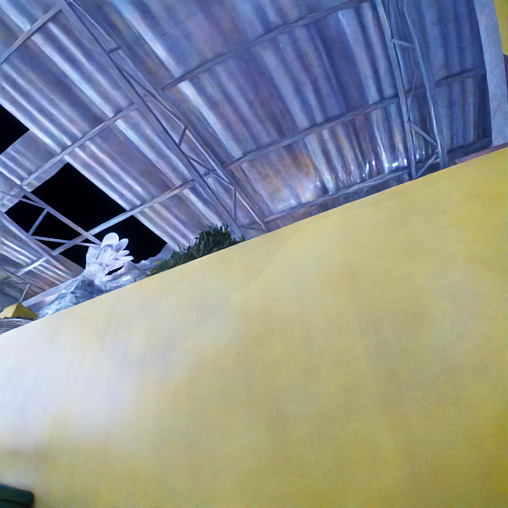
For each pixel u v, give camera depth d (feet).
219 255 1.817
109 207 13.546
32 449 1.419
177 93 9.896
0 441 1.578
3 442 1.559
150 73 9.049
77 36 7.285
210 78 8.950
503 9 2.104
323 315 1.242
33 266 15.306
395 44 7.923
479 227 1.146
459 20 7.444
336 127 10.958
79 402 1.517
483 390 0.779
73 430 1.396
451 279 1.072
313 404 1.014
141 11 6.987
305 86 9.477
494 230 1.101
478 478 0.626
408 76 9.220
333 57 9.221
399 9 7.749
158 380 1.392
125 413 1.338
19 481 1.290
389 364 0.986
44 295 12.603
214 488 0.940
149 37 7.704
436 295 1.063
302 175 13.192
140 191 12.582
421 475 0.709
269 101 10.501
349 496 0.757
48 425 1.497
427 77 6.845
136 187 12.359
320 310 1.264
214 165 11.331
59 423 1.472
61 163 11.445
